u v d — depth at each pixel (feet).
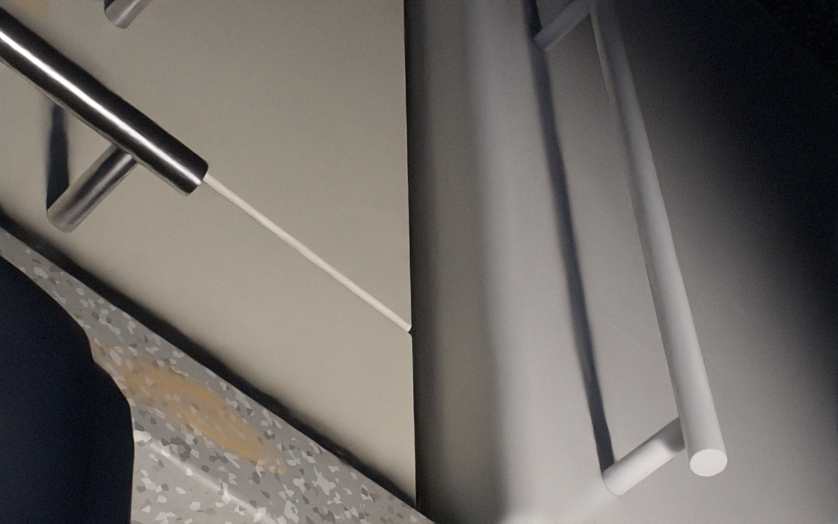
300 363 1.702
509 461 1.674
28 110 1.621
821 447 2.357
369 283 1.926
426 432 1.827
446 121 2.281
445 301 1.972
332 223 1.951
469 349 1.859
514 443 1.693
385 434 1.739
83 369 0.217
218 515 1.262
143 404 1.238
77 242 1.543
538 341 1.859
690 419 1.695
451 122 2.266
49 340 0.214
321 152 2.049
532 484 1.646
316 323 1.777
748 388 2.284
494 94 2.278
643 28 3.114
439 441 1.792
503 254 1.963
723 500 1.968
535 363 1.817
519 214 2.057
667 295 1.861
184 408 1.268
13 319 0.211
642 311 2.165
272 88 2.060
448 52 2.422
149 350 1.286
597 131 2.505
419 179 2.237
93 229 1.575
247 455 1.290
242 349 1.637
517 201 2.080
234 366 1.608
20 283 0.220
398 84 2.377
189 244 1.686
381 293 1.932
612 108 2.222
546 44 2.545
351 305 1.860
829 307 2.856
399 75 2.402
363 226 2.007
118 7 1.848
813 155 3.517
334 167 2.050
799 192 3.217
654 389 2.026
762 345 2.449
